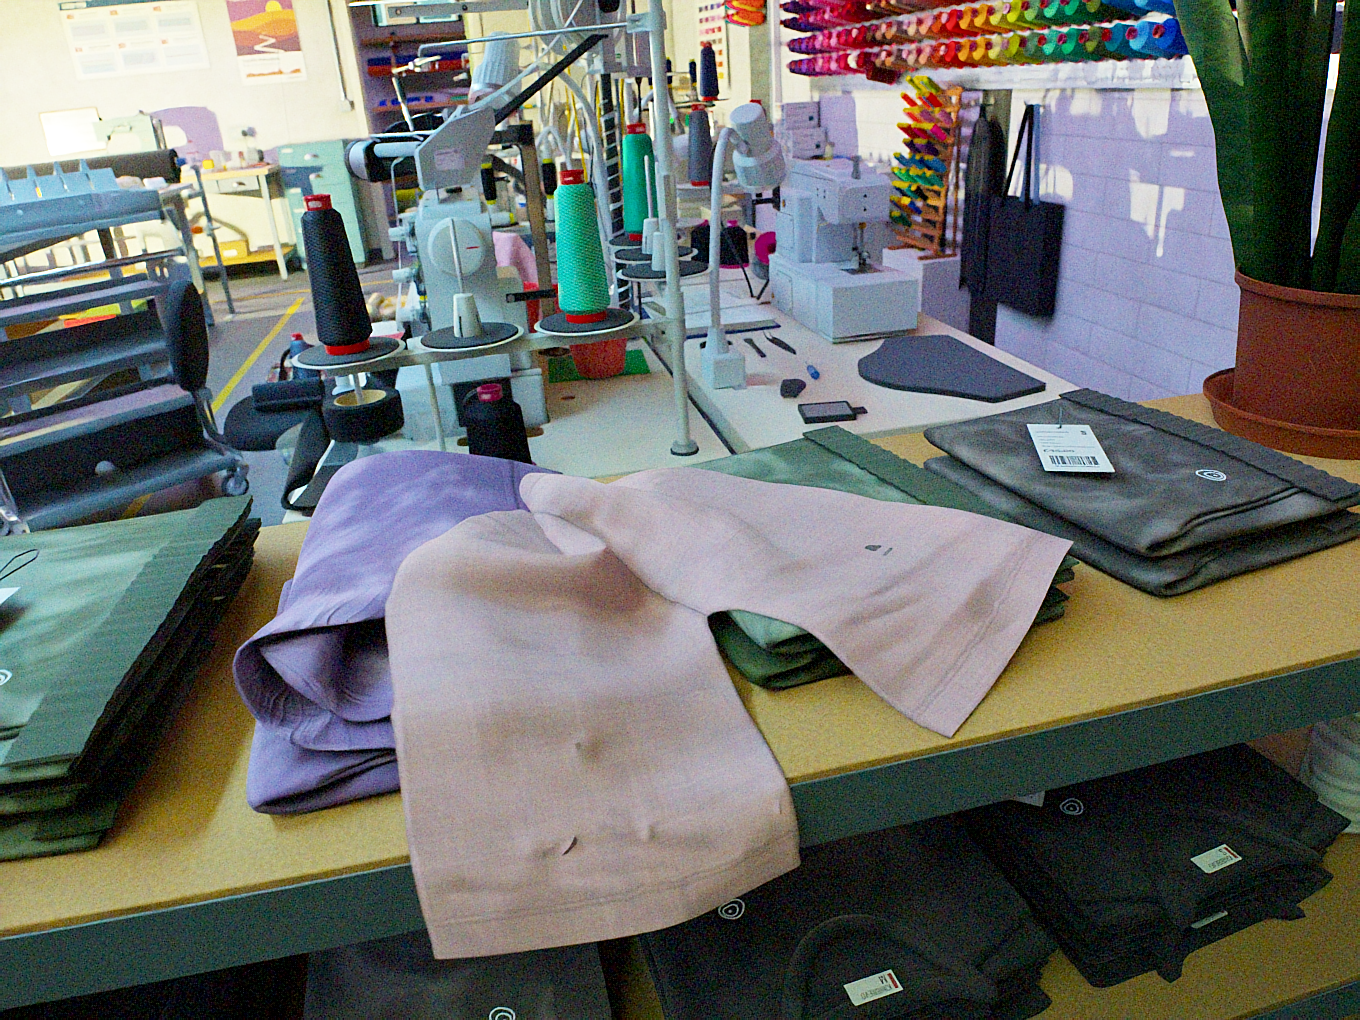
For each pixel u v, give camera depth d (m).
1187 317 2.443
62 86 6.794
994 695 0.465
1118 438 0.686
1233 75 0.709
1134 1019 0.611
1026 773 0.450
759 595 0.490
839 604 0.481
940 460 0.709
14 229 2.483
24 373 2.849
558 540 0.541
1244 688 0.462
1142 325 2.623
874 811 0.436
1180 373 2.501
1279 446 0.721
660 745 0.426
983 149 3.200
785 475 0.664
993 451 0.664
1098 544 0.567
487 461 0.663
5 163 6.909
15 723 0.404
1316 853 0.642
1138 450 0.663
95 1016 0.569
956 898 0.630
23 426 2.862
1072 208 2.856
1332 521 0.579
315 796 0.417
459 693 0.407
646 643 0.498
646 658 0.482
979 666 0.473
